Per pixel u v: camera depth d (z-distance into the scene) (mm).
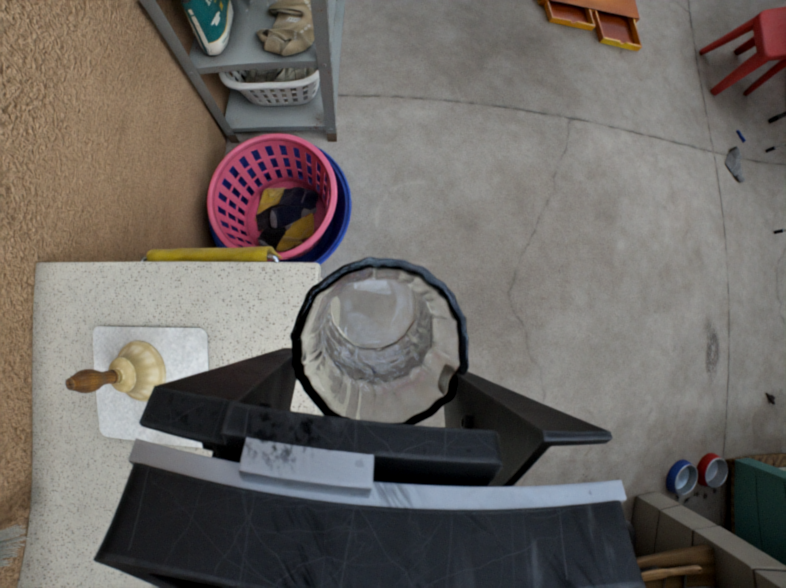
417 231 1447
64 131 514
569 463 1438
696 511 1479
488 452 71
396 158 1459
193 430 69
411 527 63
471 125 1496
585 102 1557
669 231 1552
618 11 1575
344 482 63
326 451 67
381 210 1441
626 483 1455
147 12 699
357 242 1425
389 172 1453
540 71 1548
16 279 440
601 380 1472
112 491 461
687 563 1014
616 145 1555
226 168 1125
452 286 1444
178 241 1049
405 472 73
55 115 491
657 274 1529
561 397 1452
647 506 1357
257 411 71
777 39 1424
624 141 1562
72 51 511
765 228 1624
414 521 64
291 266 509
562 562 59
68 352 470
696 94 1640
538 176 1505
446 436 73
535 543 62
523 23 1564
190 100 1022
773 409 1556
